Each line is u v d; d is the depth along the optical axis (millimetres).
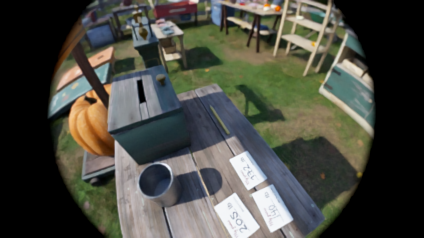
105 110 931
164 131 339
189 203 320
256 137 443
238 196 329
